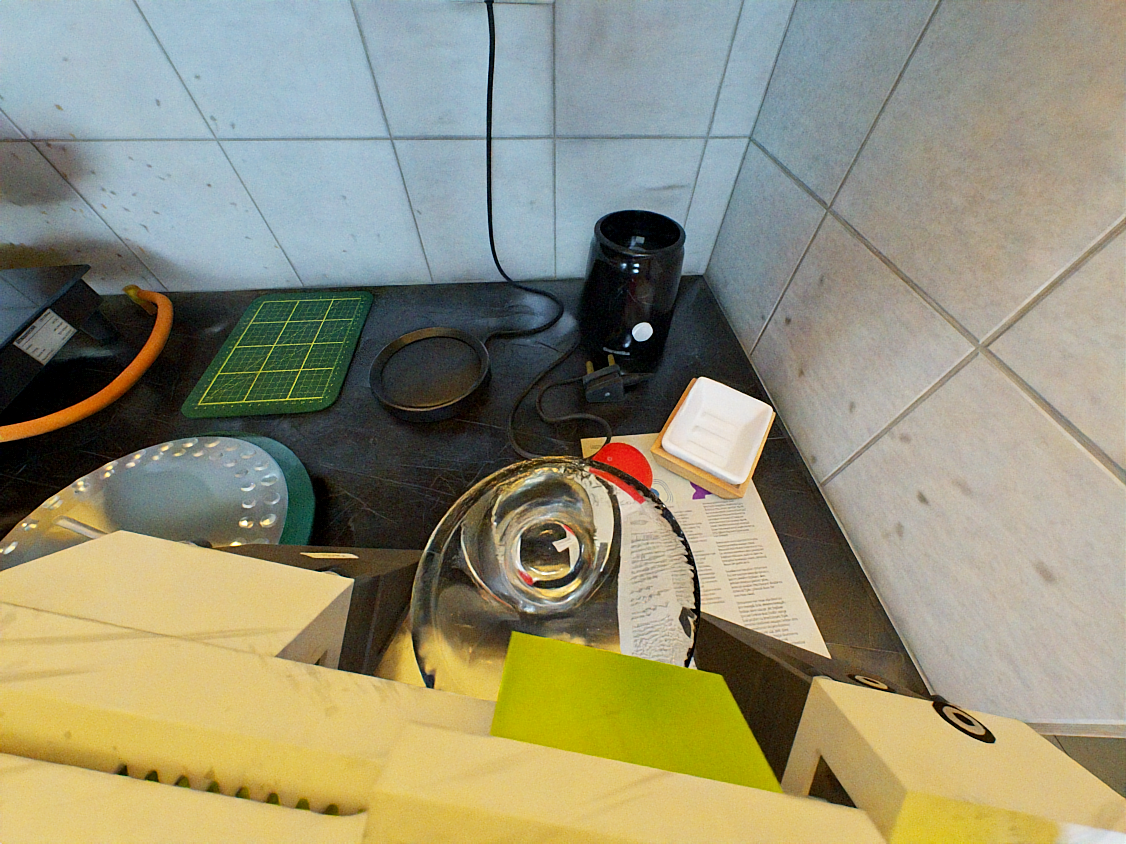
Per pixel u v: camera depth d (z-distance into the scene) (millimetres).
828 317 388
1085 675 216
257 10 378
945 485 285
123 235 526
